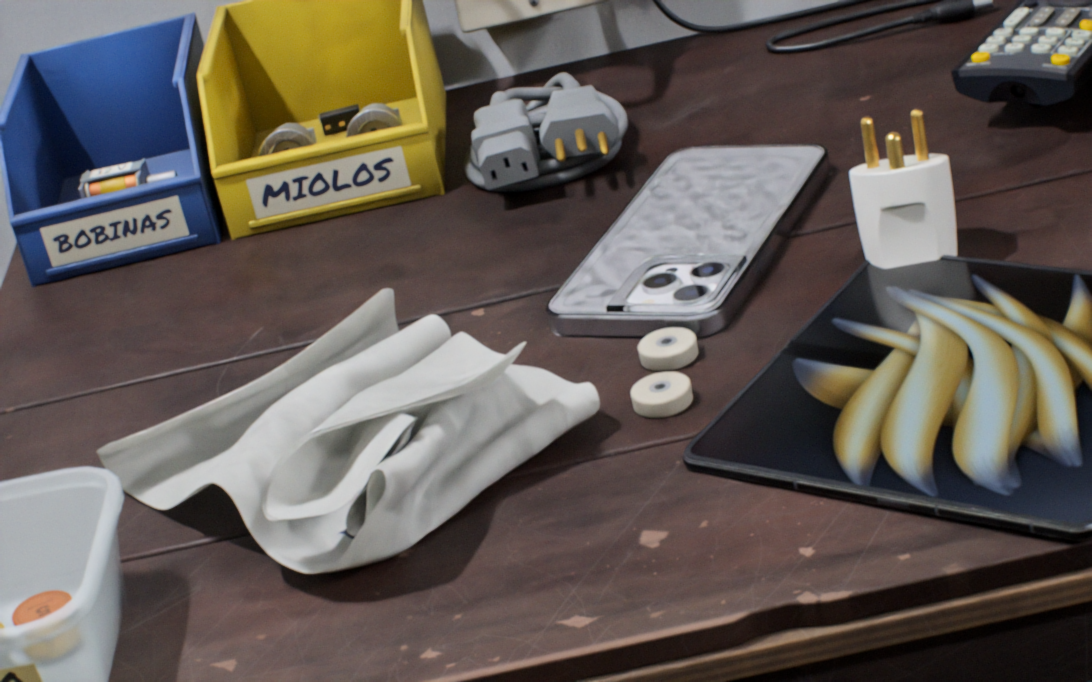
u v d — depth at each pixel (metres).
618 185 1.006
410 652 0.725
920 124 0.859
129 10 1.136
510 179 0.999
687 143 1.030
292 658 0.736
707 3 1.153
